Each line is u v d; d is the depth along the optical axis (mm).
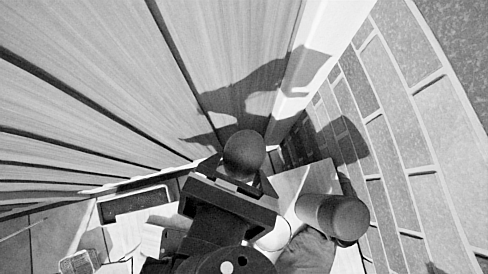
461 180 228
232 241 207
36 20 208
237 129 920
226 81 504
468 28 182
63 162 680
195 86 485
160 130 680
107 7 216
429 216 292
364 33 343
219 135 931
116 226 1360
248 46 378
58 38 239
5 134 381
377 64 337
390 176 378
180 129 691
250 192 232
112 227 1358
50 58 263
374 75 353
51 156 568
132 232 560
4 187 712
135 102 468
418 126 284
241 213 219
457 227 249
